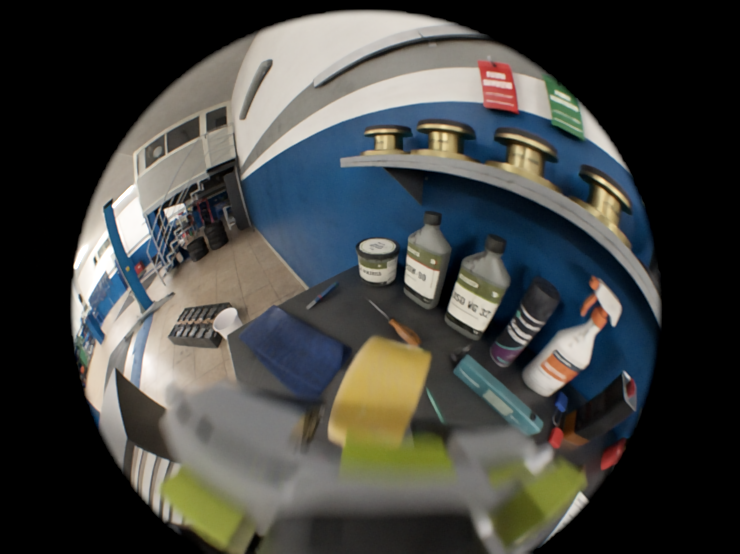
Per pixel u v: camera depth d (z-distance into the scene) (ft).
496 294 0.922
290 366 1.154
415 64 0.468
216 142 7.016
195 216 19.722
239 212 12.618
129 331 4.544
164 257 8.842
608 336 0.431
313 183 2.648
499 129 0.403
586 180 0.220
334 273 3.763
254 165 5.349
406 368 0.374
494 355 1.085
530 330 0.778
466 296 1.093
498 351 1.041
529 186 0.405
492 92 0.336
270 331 1.377
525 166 0.438
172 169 5.475
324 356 1.192
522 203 0.773
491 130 0.608
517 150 0.418
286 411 0.198
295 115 1.877
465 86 0.446
